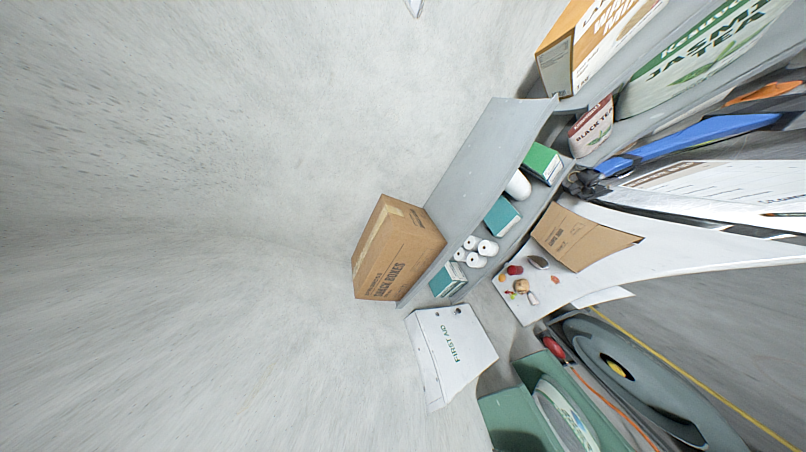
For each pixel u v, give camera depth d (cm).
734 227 69.6
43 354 33.0
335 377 36.9
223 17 30.2
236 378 32.8
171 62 31.7
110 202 41.1
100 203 41.0
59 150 36.1
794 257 60.1
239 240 51.2
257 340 36.1
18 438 29.4
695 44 46.8
